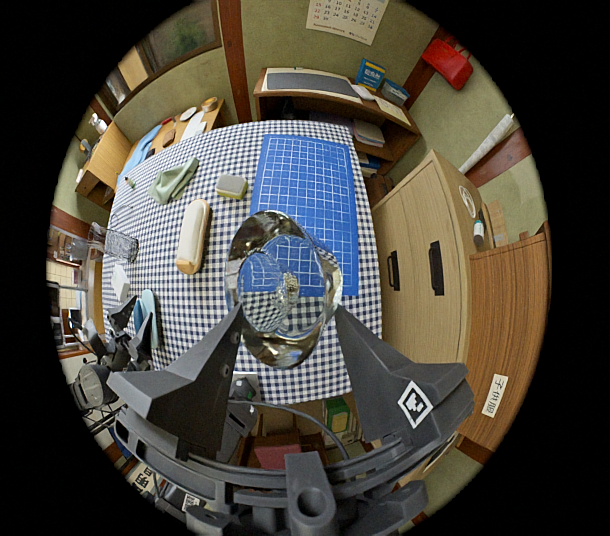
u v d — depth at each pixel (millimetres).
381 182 843
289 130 416
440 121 350
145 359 148
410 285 388
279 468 599
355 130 721
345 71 452
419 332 335
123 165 444
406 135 584
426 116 426
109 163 291
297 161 398
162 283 317
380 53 276
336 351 350
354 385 70
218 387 54
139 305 237
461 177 238
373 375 56
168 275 323
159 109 393
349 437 1044
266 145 396
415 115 501
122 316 153
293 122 423
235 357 77
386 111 455
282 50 341
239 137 394
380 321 372
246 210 367
